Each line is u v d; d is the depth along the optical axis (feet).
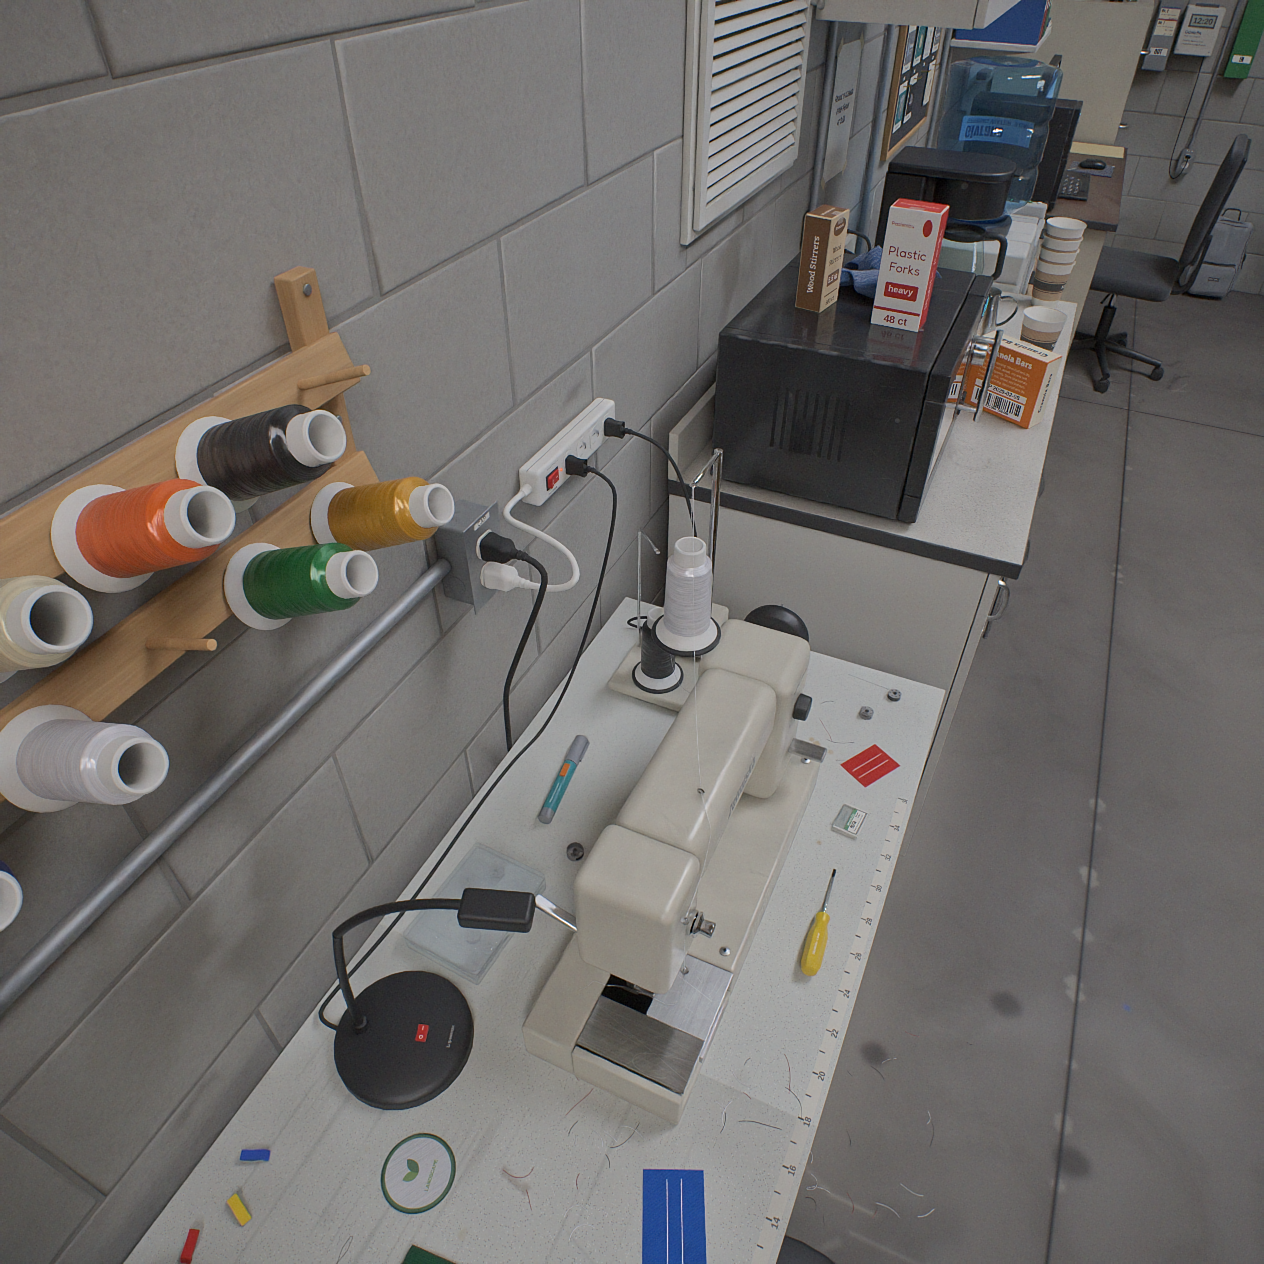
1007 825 6.824
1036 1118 5.199
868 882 3.627
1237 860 6.552
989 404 5.651
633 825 2.764
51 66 1.582
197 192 1.943
